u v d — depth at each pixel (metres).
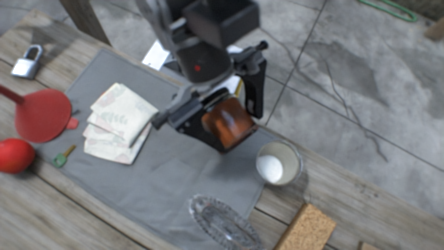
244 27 0.182
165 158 0.442
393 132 1.418
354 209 0.437
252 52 0.307
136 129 0.429
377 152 1.364
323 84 1.488
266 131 0.475
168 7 0.203
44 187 0.405
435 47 1.699
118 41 1.477
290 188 0.442
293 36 1.597
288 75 1.487
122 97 0.454
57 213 0.393
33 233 0.379
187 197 0.422
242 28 0.181
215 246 0.398
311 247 0.382
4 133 0.431
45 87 0.470
